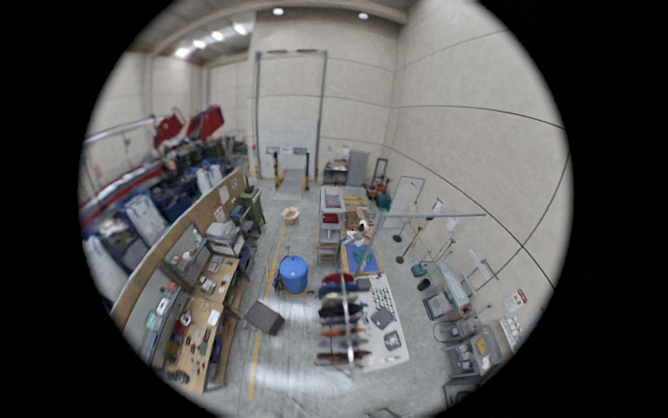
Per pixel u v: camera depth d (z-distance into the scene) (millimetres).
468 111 1890
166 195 3170
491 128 1413
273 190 6408
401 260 3501
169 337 550
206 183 4217
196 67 5926
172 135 4818
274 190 6416
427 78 2943
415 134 4131
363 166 6936
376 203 5981
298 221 4734
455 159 2537
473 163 2012
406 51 3497
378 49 4201
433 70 2568
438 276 2653
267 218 4677
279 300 2397
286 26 3475
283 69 4744
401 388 731
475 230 1892
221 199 2615
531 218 695
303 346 1621
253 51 4034
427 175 3639
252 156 6880
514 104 737
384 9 2365
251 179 7248
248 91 5125
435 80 2641
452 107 2341
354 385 953
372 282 2132
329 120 6147
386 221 4544
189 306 1166
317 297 2524
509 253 1006
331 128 6349
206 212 2117
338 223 2816
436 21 1413
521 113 660
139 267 612
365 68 4795
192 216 1736
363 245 2903
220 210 2585
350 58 4549
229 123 10190
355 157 6689
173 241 1272
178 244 1341
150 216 2242
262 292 2480
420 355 1248
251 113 5722
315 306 2386
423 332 1684
